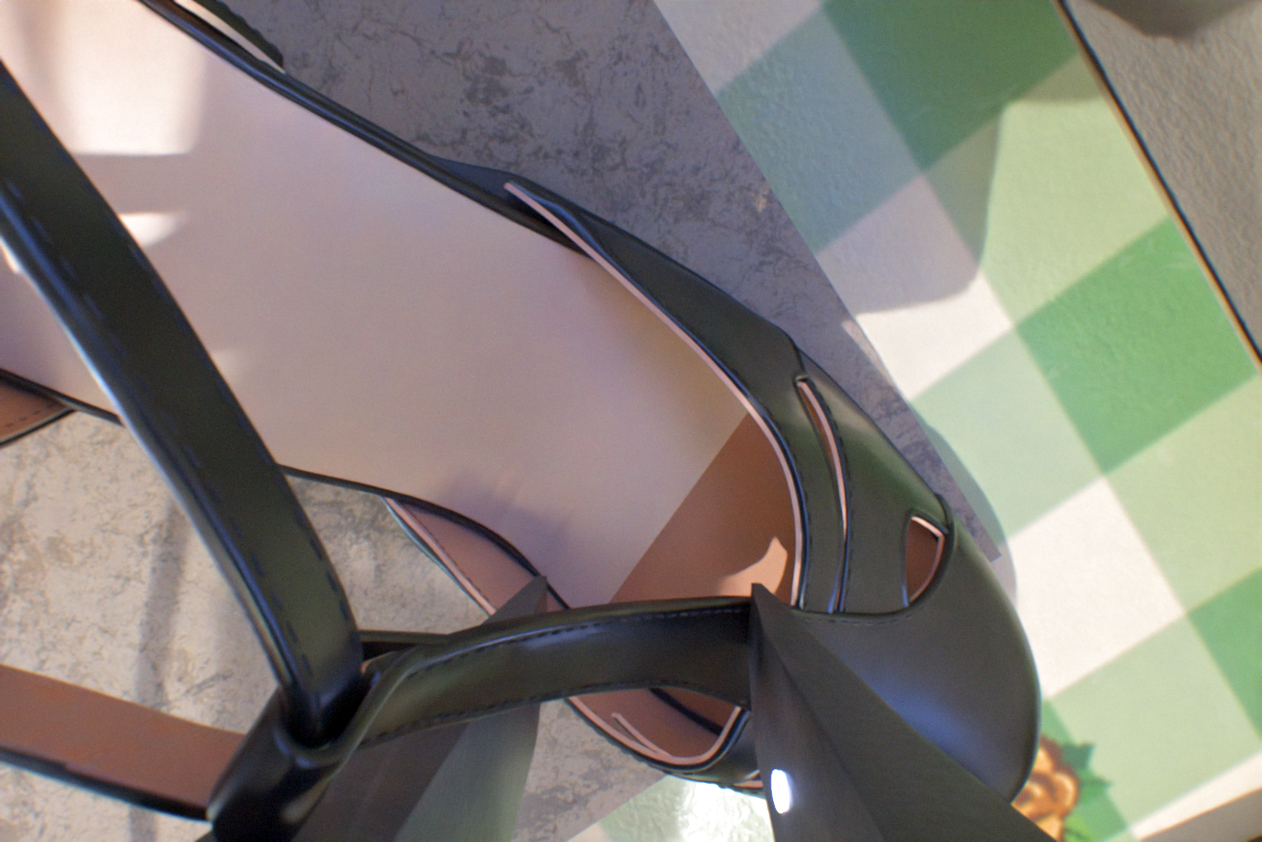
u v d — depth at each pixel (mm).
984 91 158
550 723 189
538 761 192
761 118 162
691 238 166
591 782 192
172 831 202
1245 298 199
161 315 53
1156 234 161
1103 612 176
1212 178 183
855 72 159
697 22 159
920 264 165
